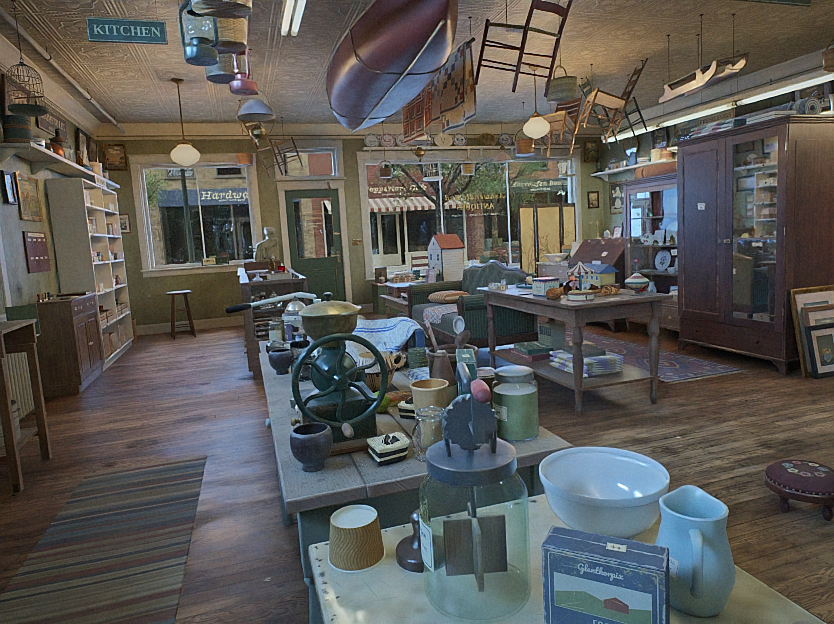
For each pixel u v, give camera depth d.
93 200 6.479
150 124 8.104
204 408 4.390
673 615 0.704
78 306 5.221
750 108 7.486
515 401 1.241
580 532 0.678
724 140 4.671
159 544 2.390
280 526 2.490
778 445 3.041
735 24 5.404
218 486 2.945
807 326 4.219
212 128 8.415
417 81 4.242
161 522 2.582
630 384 4.351
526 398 1.243
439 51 3.624
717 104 6.520
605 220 10.656
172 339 7.858
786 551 2.084
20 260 4.868
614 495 0.967
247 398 4.603
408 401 1.451
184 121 8.120
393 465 1.168
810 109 4.361
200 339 7.714
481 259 12.761
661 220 6.215
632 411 3.727
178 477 3.080
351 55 3.979
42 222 5.507
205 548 2.345
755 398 3.842
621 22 5.167
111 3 4.144
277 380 1.950
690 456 2.967
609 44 5.781
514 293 4.339
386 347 2.149
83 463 3.383
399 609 0.746
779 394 3.896
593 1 4.642
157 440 3.715
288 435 1.387
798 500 2.268
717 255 4.856
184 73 5.900
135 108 7.219
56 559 2.320
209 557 2.275
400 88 4.400
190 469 3.182
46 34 4.649
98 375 5.789
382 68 3.890
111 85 6.168
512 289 4.637
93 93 6.434
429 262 7.602
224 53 2.917
